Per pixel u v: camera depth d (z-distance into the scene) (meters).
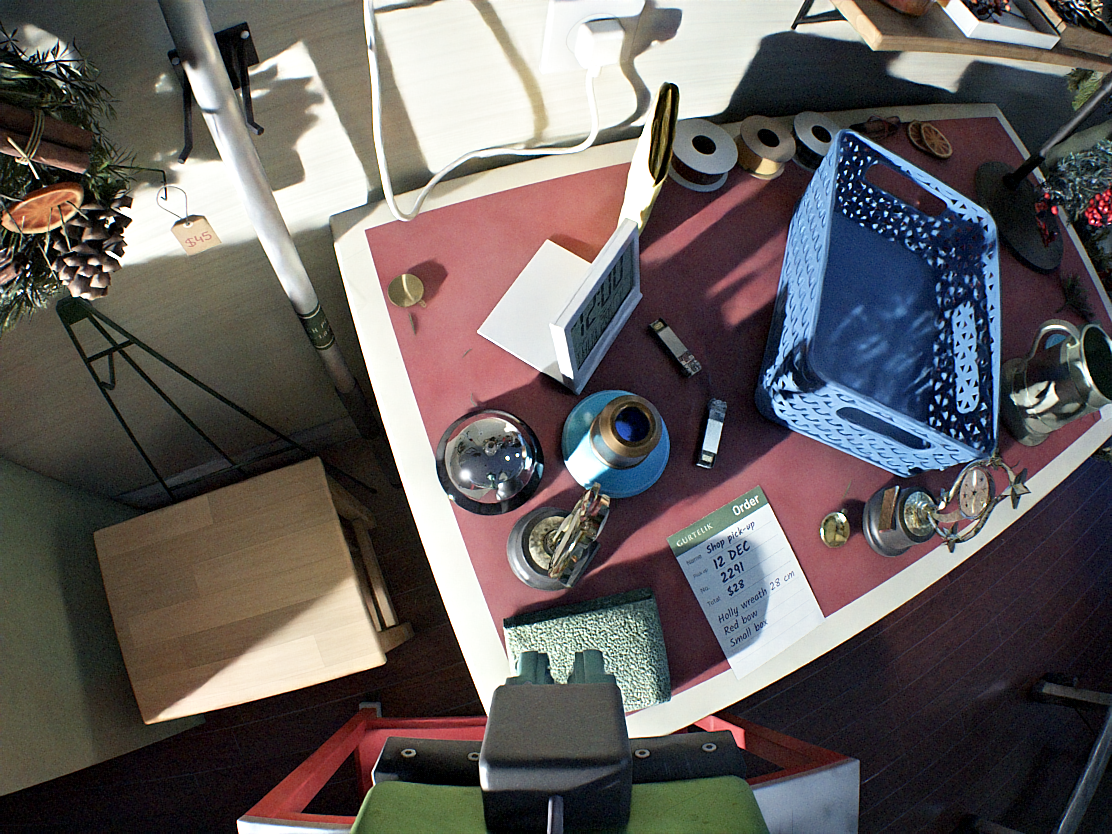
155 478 1.053
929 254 0.600
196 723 0.993
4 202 0.267
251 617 0.701
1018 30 0.397
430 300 0.542
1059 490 1.377
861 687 1.181
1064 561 1.315
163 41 0.322
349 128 0.491
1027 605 1.267
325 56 0.405
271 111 0.434
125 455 0.904
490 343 0.536
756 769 1.114
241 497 0.744
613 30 0.449
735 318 0.567
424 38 0.427
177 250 0.534
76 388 0.658
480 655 0.461
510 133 0.581
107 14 0.276
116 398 0.729
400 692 1.107
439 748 0.152
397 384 0.518
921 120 0.697
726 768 0.136
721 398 0.542
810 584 0.500
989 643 1.230
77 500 0.872
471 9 0.415
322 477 0.764
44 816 0.886
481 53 0.465
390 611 0.999
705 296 0.570
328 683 1.096
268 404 0.961
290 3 0.345
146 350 0.601
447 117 0.527
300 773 0.567
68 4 0.251
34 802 0.892
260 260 0.612
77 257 0.356
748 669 0.474
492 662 0.460
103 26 0.283
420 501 0.492
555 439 0.517
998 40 0.410
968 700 1.183
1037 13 0.426
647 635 0.456
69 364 0.606
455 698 1.114
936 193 0.525
